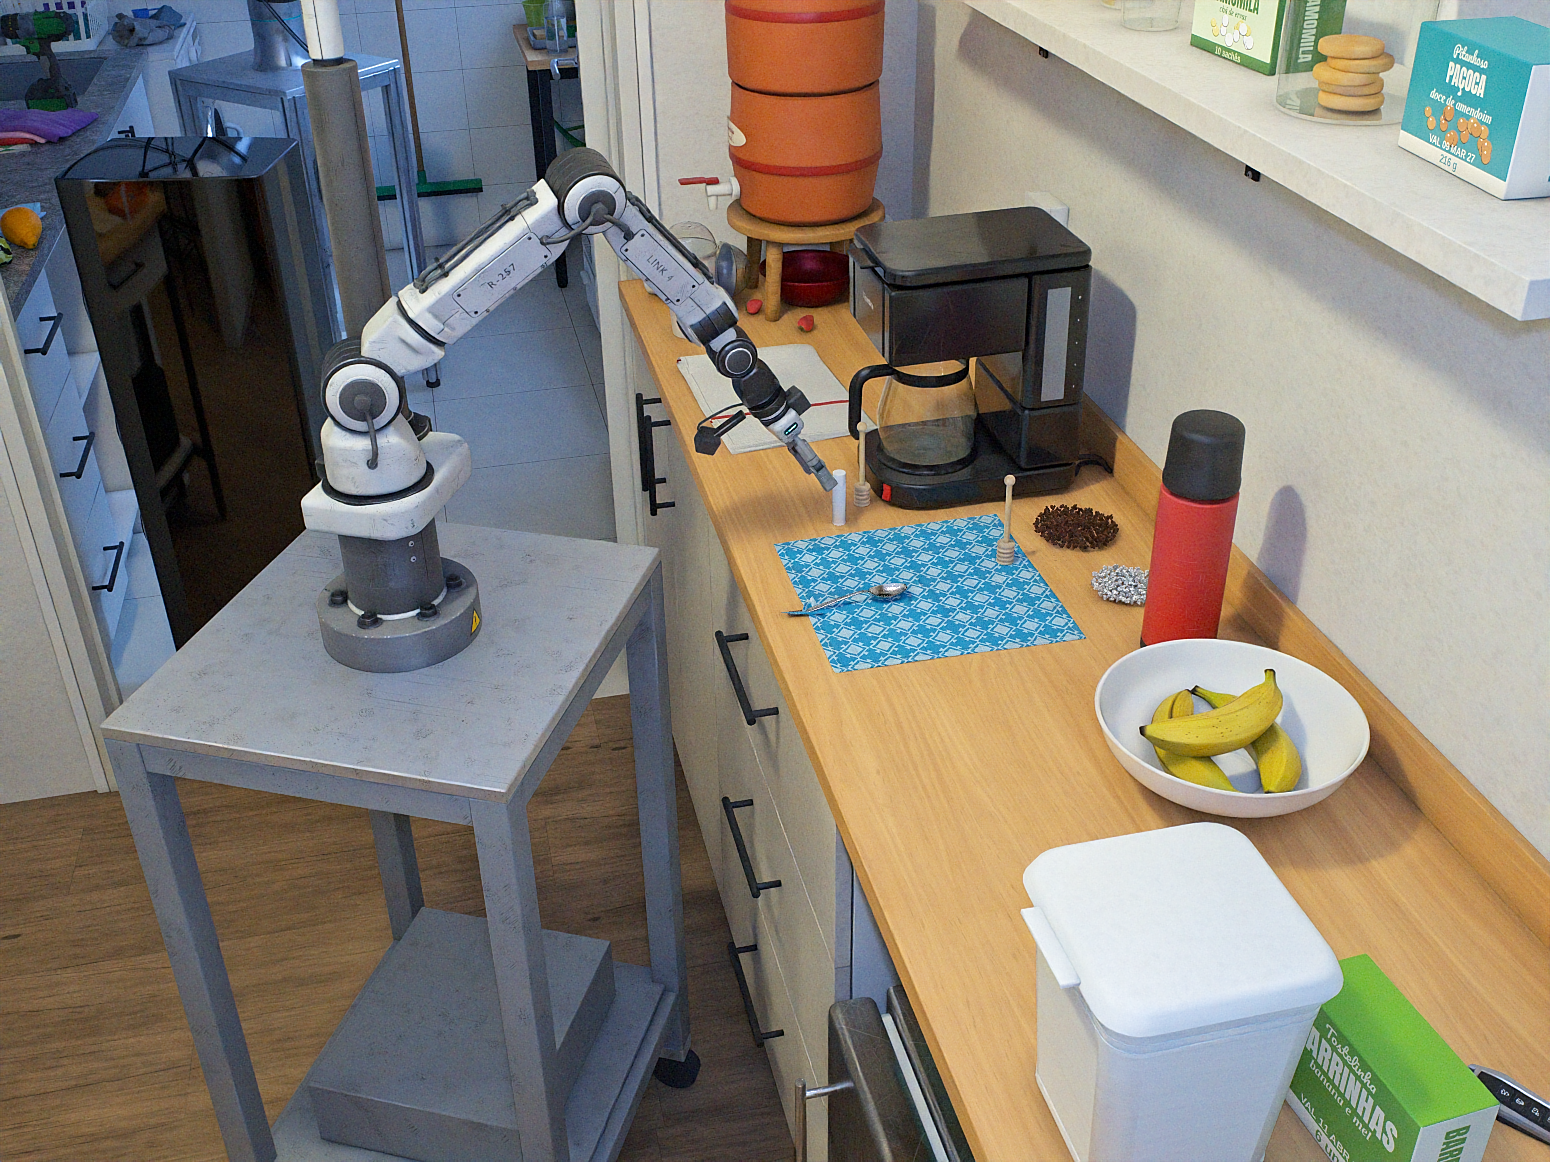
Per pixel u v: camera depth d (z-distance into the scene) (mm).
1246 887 1015
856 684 1577
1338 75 1150
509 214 1471
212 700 1569
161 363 2620
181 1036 2366
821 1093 1574
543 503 3821
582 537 3671
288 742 1506
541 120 5272
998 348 1793
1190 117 1217
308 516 1554
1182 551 1520
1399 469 1379
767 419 1734
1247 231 1582
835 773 1454
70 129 3517
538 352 4641
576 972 2028
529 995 1575
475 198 5439
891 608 1699
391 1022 1959
